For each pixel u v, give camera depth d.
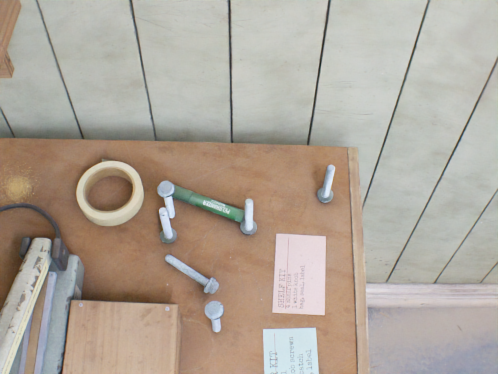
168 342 0.834
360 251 0.981
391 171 1.258
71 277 0.893
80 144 1.074
